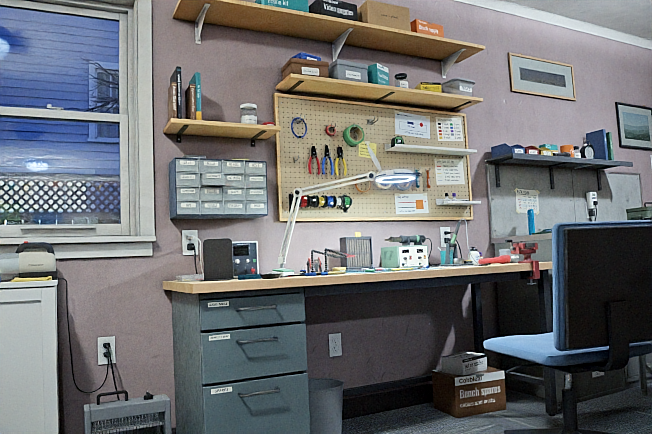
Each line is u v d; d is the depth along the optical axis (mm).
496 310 3215
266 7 2445
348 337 2753
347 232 2804
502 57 3428
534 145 3486
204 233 2469
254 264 2256
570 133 3658
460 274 2321
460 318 3087
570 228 1720
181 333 2139
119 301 2278
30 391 1839
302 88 2688
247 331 1910
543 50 3612
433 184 3054
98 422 1852
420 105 3083
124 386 2256
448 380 2676
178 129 2368
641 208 3595
